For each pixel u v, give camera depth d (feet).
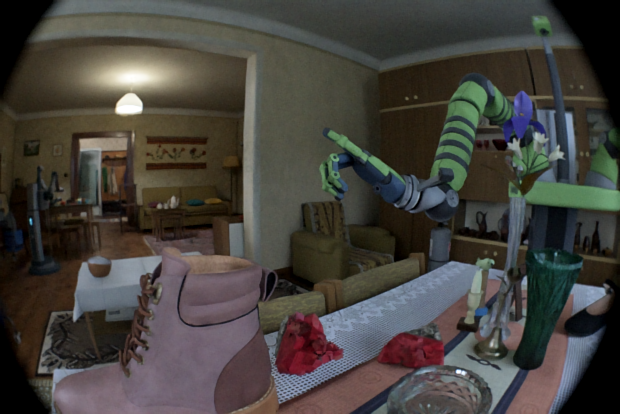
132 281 4.809
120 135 18.662
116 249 12.945
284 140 9.869
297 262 9.698
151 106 19.456
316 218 9.908
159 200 19.781
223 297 0.837
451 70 8.021
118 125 18.446
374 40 10.239
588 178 2.260
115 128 18.329
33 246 7.752
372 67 12.296
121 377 0.718
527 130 2.604
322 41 10.423
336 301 2.491
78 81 11.161
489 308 1.894
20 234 9.293
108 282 4.574
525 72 5.943
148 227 18.030
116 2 5.632
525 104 1.261
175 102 19.251
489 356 1.253
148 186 20.534
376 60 12.304
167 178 21.430
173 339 0.783
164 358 0.773
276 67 9.372
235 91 17.895
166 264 0.835
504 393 0.926
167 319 0.780
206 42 7.726
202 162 23.075
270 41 9.099
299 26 9.364
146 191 19.308
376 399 1.105
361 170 1.672
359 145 12.071
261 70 8.981
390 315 2.016
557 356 1.029
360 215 12.440
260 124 9.194
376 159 1.565
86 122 16.741
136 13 6.176
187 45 7.702
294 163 10.198
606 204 1.928
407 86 9.517
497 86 6.831
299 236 9.342
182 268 0.822
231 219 10.442
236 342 0.891
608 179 1.923
